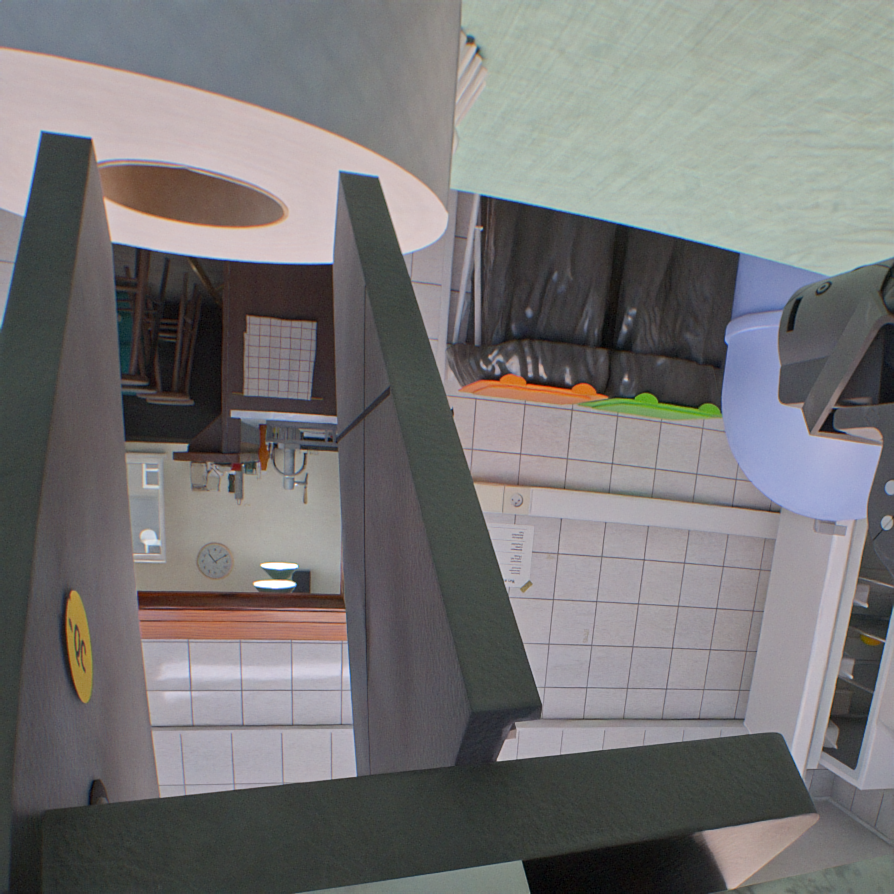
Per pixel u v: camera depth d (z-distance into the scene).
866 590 2.639
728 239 0.823
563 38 0.455
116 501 0.074
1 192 0.166
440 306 2.117
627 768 0.053
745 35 0.432
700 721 2.923
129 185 0.170
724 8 0.409
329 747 2.469
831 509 1.372
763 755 0.057
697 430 2.529
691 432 2.526
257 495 5.935
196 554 5.955
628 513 2.517
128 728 0.072
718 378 2.054
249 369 3.104
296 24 0.116
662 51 0.458
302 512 6.088
